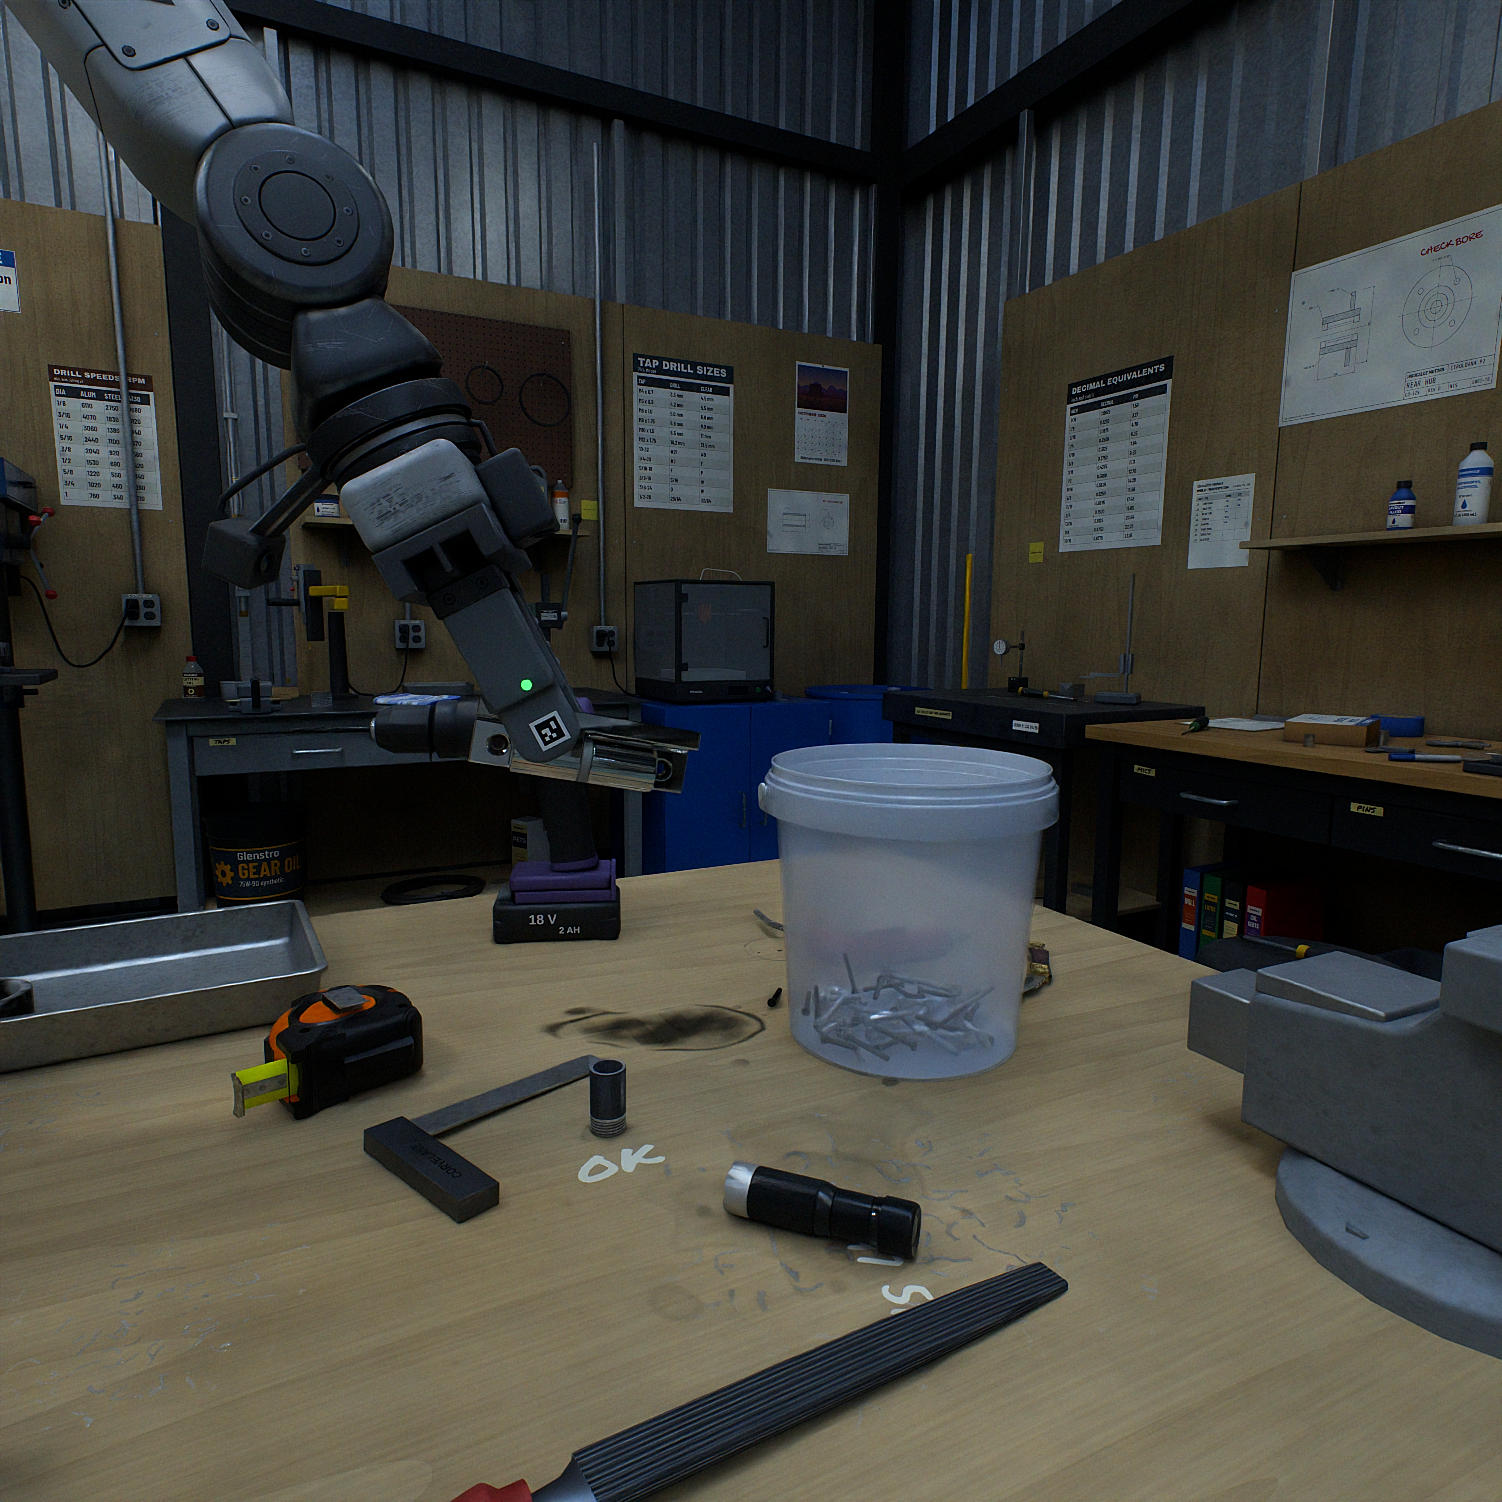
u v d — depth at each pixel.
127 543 3.303
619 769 0.439
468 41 3.699
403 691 3.631
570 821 0.919
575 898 0.913
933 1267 0.463
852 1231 0.468
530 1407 0.382
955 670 4.560
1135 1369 0.404
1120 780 2.727
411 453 0.384
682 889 1.089
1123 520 3.461
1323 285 2.809
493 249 3.801
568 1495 0.330
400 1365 0.402
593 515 4.016
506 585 0.407
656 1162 0.546
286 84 3.448
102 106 0.387
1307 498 2.877
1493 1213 0.441
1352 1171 0.496
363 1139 0.572
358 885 3.629
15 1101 0.617
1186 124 3.359
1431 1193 0.464
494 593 0.407
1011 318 3.896
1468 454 2.510
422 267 3.694
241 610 3.458
